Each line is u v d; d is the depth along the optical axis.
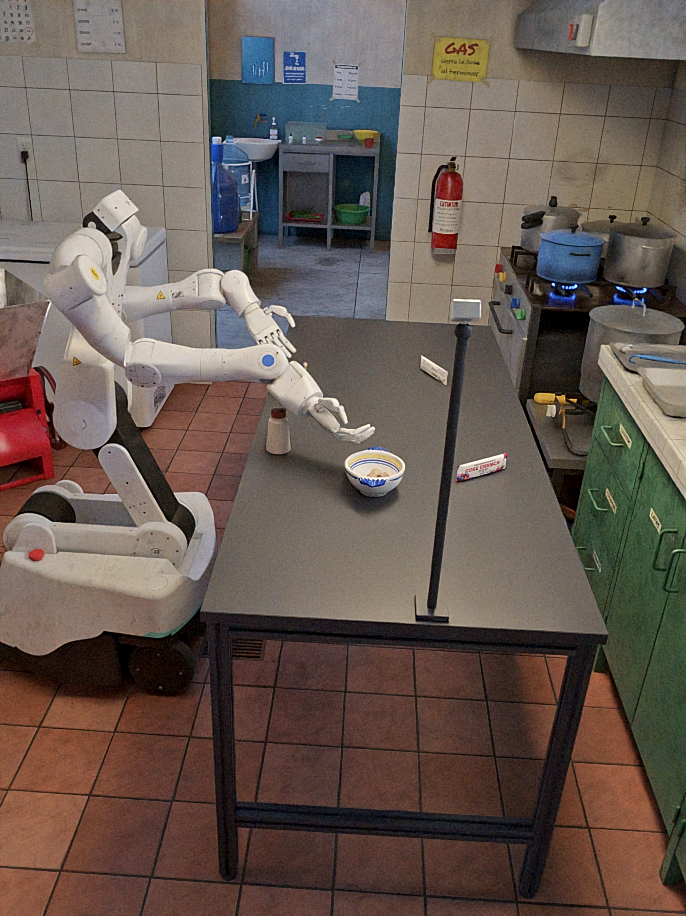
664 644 1.928
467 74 3.586
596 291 3.249
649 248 3.011
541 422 2.984
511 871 1.875
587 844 1.944
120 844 1.892
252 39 6.777
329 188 6.828
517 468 1.996
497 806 2.031
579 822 2.000
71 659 2.237
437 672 2.451
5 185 3.896
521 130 3.685
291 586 1.535
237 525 1.715
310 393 1.905
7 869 1.823
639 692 2.078
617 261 3.116
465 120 3.677
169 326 4.006
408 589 1.542
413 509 1.803
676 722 1.826
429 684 2.404
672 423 2.007
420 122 3.688
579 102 3.621
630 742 2.236
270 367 1.916
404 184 3.816
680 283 3.182
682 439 1.928
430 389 2.417
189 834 1.923
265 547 1.647
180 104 3.696
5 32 3.586
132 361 1.906
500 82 3.598
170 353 1.928
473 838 1.727
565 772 1.626
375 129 7.070
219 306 2.336
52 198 3.915
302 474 1.923
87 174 3.856
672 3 2.138
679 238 3.402
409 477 1.932
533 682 2.430
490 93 3.620
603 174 3.757
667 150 3.599
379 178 7.257
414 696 2.361
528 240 3.540
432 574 1.443
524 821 1.738
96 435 2.109
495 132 3.694
